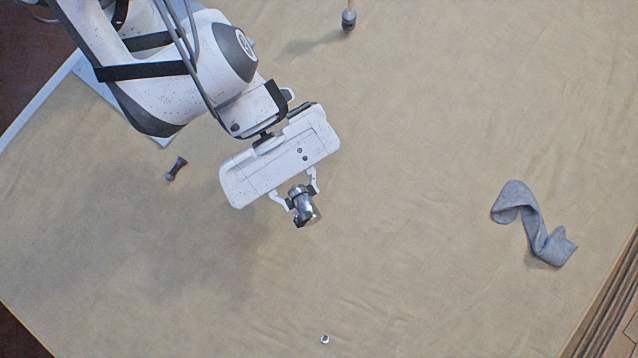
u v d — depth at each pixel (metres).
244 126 0.573
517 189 0.828
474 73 0.908
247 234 0.847
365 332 0.809
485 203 0.854
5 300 0.825
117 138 0.889
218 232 0.849
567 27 0.929
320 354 0.802
